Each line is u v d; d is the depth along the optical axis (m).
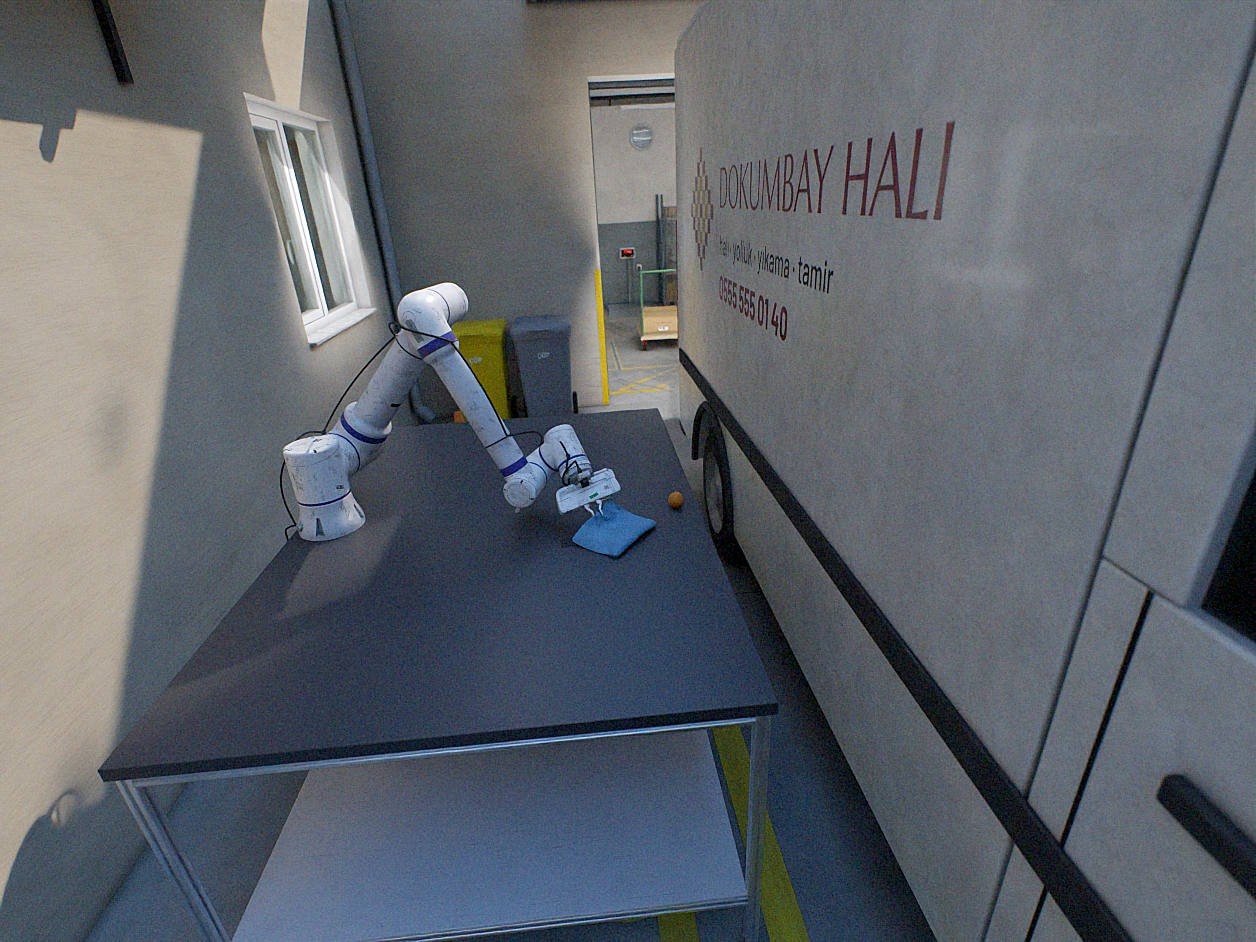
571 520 1.970
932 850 1.239
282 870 1.601
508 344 5.472
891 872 1.741
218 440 2.489
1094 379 0.754
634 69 4.719
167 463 2.176
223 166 2.692
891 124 1.167
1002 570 0.954
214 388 2.491
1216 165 0.599
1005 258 0.891
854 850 1.804
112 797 1.819
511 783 1.805
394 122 4.723
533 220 5.084
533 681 1.320
